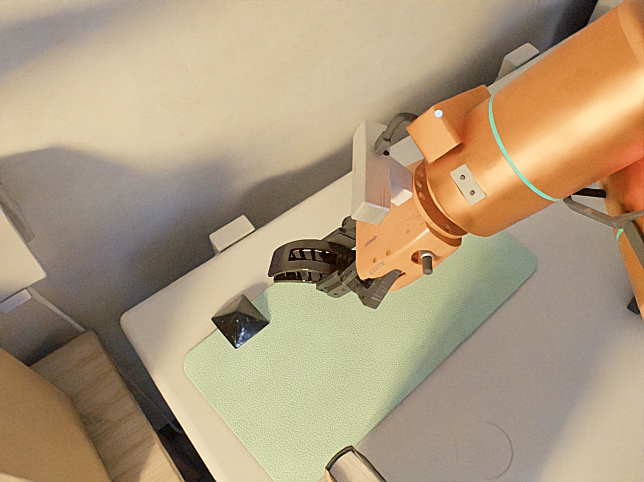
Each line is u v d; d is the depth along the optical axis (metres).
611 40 0.371
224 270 0.751
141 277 0.871
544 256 0.758
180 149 0.721
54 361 0.801
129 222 0.762
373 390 0.674
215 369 0.687
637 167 0.437
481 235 0.495
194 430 0.658
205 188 0.810
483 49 1.010
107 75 0.575
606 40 0.374
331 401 0.669
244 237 0.786
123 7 0.531
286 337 0.705
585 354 0.696
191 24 0.593
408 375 0.682
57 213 0.669
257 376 0.683
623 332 0.708
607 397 0.671
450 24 0.889
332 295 0.626
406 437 0.653
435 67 0.955
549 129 0.406
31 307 0.761
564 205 0.794
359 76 0.842
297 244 0.648
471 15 0.906
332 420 0.659
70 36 0.519
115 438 0.752
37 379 0.677
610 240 0.768
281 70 0.730
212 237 0.781
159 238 0.828
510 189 0.443
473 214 0.471
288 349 0.698
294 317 0.717
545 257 0.757
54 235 0.692
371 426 0.655
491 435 0.653
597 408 0.665
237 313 0.690
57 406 0.694
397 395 0.671
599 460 0.638
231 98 0.711
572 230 0.776
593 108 0.383
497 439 0.651
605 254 0.759
